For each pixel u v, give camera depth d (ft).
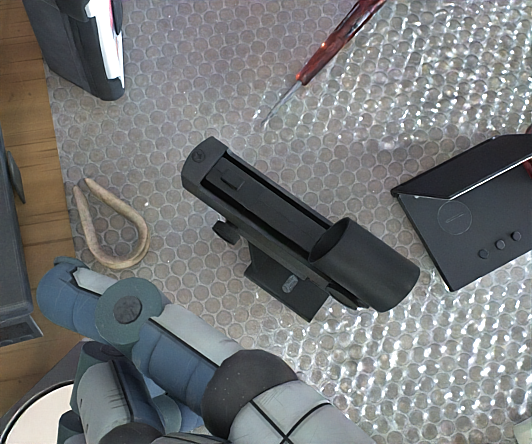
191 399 0.650
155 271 1.839
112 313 0.688
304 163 1.914
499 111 1.965
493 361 1.820
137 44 1.970
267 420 0.597
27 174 1.881
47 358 1.783
